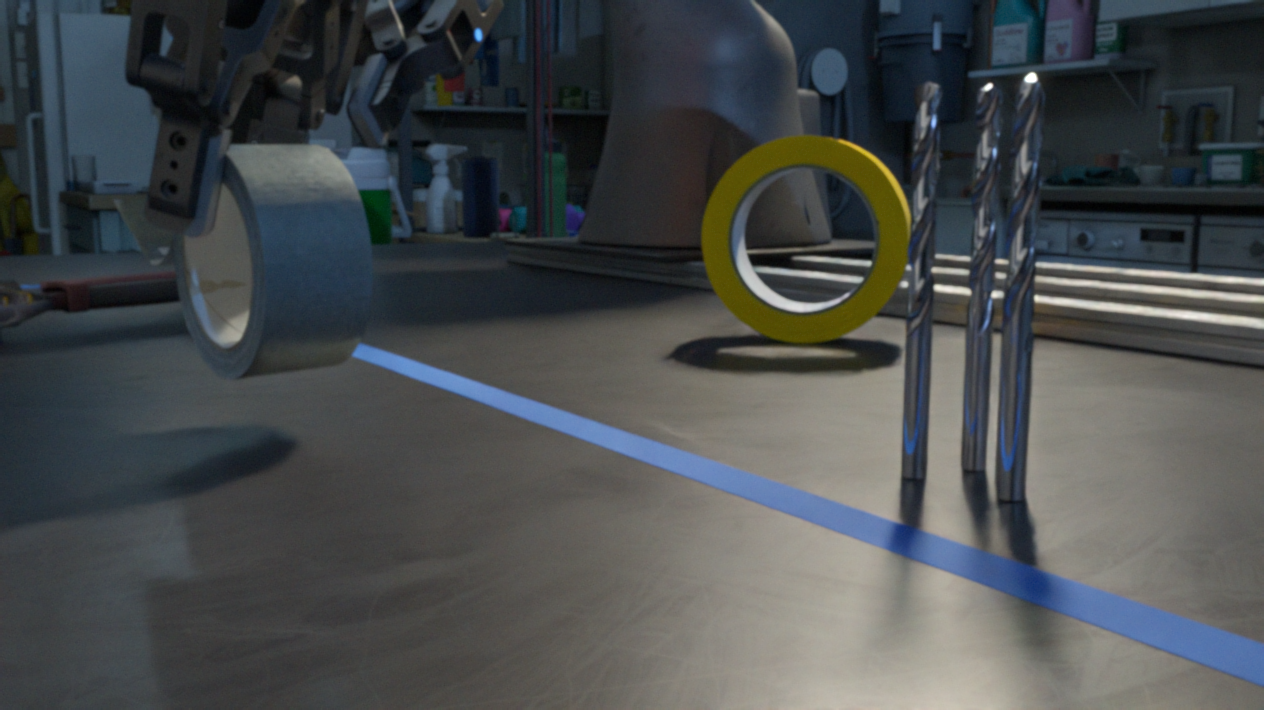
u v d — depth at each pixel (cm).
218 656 22.9
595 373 55.5
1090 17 385.2
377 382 53.0
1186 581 27.2
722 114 105.1
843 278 82.3
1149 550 29.4
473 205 244.7
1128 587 26.8
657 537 30.4
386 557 28.8
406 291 94.1
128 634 24.0
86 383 52.7
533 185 209.3
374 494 34.5
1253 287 80.0
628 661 22.7
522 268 117.1
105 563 28.4
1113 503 33.6
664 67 105.9
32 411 46.5
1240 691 21.4
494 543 29.9
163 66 37.0
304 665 22.5
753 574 27.6
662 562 28.5
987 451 37.2
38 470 37.2
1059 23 389.1
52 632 24.1
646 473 36.9
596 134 690.9
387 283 101.0
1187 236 302.0
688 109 105.3
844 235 462.5
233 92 39.3
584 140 687.6
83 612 25.2
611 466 37.8
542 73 207.3
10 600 25.9
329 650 23.2
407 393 50.4
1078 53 385.4
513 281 102.9
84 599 26.0
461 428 43.4
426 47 50.5
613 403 48.2
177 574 27.6
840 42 449.6
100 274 109.7
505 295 91.1
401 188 268.2
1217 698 21.1
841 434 42.5
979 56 441.8
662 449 40.1
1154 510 32.9
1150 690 21.4
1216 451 39.9
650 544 29.9
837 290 82.7
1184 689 21.5
